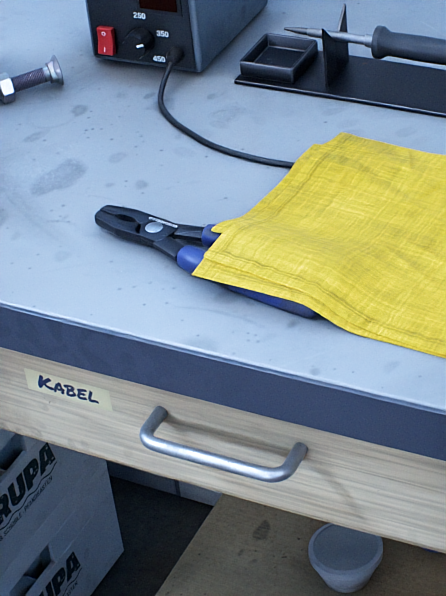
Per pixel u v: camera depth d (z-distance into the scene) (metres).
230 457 0.973
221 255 0.962
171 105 1.171
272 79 1.178
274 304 0.936
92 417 1.064
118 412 1.047
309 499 1.006
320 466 0.981
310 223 1.006
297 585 1.567
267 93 1.172
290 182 1.052
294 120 1.133
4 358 1.072
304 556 1.601
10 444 1.779
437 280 0.941
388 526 0.985
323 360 0.894
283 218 1.013
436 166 1.043
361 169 1.050
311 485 0.997
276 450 0.992
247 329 0.926
